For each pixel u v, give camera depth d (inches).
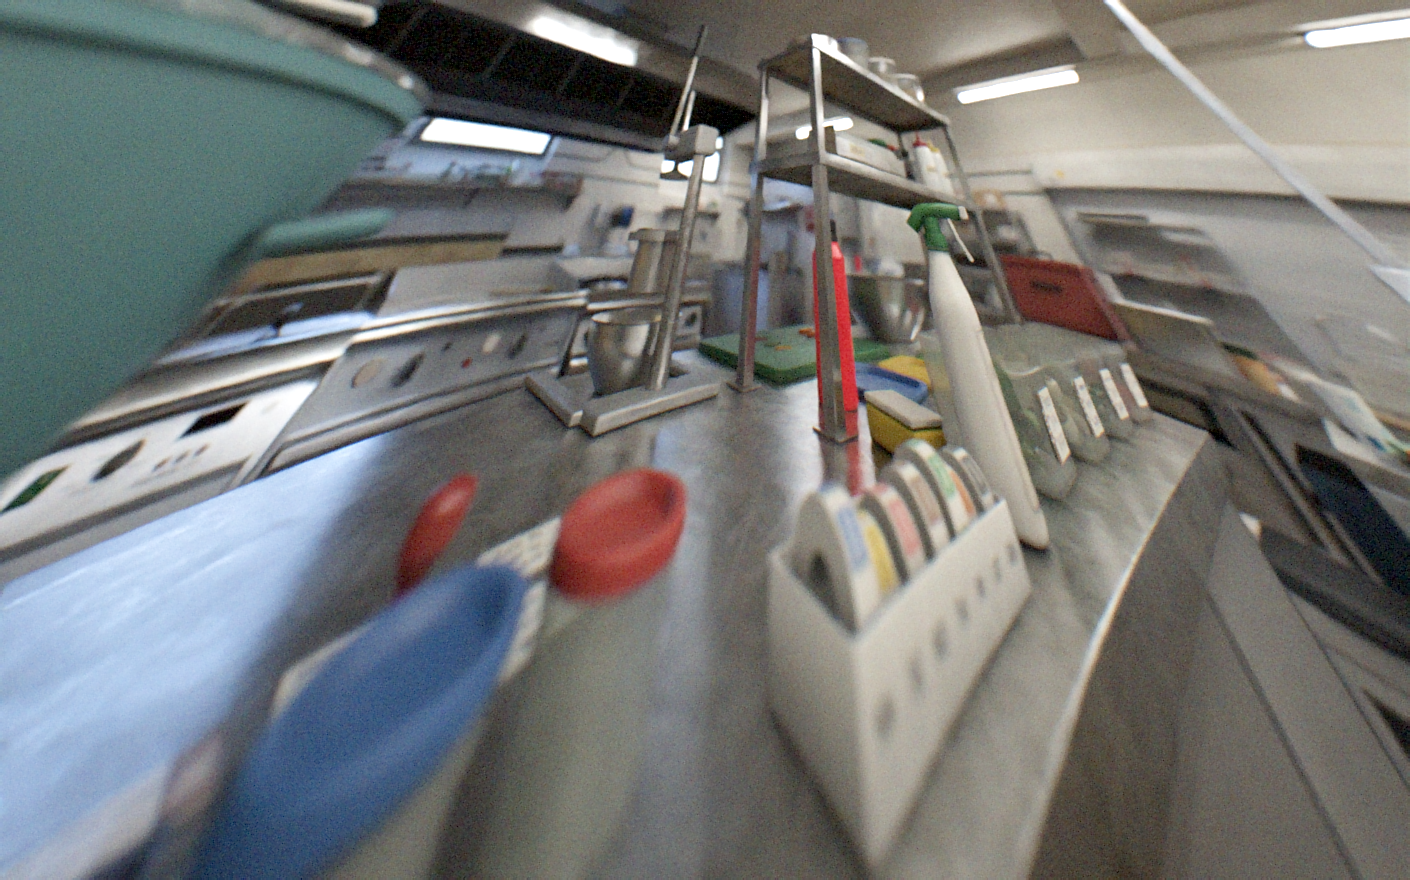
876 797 8.49
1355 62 135.78
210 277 8.15
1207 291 125.01
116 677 12.73
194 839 9.41
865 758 8.54
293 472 19.97
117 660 13.18
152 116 6.81
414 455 19.38
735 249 248.79
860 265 197.68
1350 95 133.35
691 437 18.95
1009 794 9.36
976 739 9.92
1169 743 13.06
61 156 6.35
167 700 11.78
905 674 9.57
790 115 248.07
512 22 74.34
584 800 8.71
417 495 16.61
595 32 86.17
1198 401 76.25
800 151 290.45
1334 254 122.65
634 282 26.73
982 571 12.23
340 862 8.65
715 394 23.37
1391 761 27.98
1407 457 44.14
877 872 8.23
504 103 100.52
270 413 49.60
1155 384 80.75
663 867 8.09
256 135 7.73
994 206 164.86
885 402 19.83
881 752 8.76
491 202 171.82
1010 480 15.79
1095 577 14.77
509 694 10.15
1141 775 11.76
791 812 8.61
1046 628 12.53
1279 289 125.00
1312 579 48.21
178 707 11.55
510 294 73.69
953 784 9.26
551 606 11.64
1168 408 69.34
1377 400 60.23
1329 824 19.78
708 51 170.01
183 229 7.36
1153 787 11.90
